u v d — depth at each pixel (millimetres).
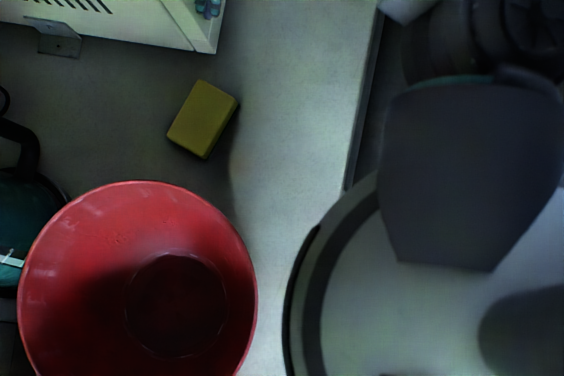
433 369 375
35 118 966
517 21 387
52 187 933
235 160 916
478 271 373
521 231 379
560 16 395
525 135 379
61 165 955
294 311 441
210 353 888
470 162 377
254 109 917
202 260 906
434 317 376
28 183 888
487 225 374
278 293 894
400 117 409
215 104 893
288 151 906
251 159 913
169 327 908
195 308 905
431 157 386
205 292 905
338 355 404
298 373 438
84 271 872
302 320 427
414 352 379
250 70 922
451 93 385
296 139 905
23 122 968
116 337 903
